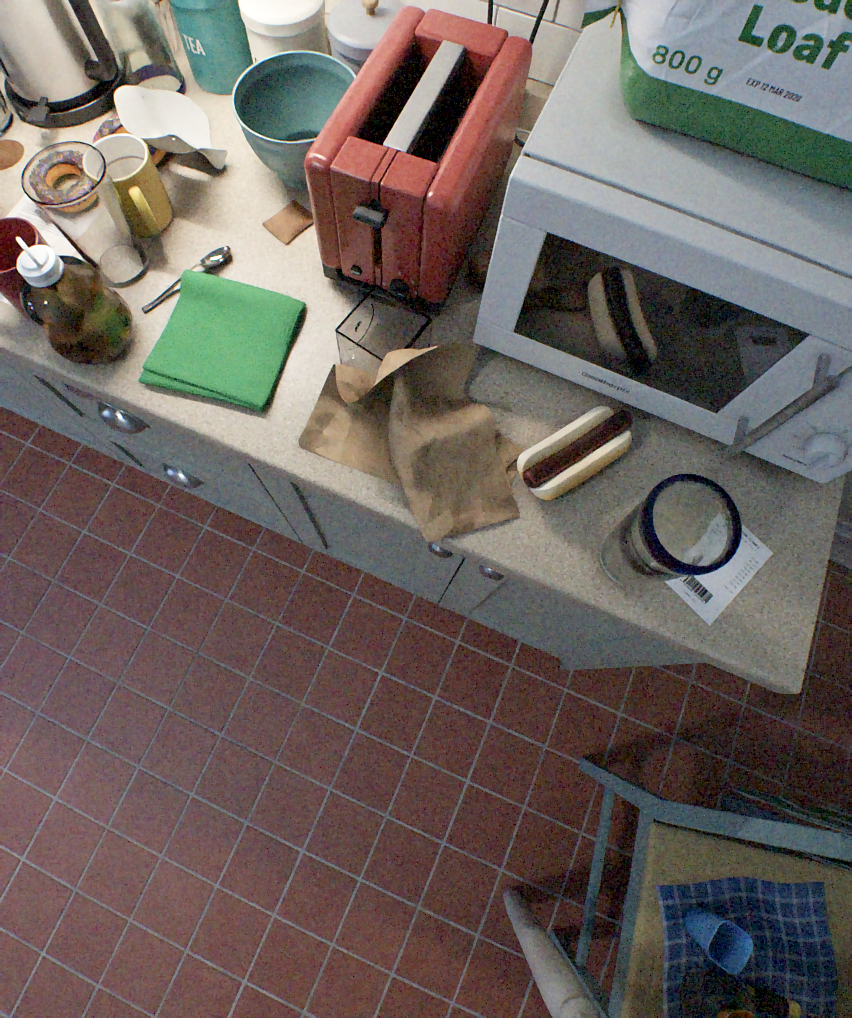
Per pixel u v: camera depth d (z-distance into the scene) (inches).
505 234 20.24
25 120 31.63
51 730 54.60
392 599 59.48
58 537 60.46
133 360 26.99
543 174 18.04
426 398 24.84
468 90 25.60
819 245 17.44
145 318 27.71
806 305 17.51
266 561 60.33
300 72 28.68
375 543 41.32
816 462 22.54
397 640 58.24
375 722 55.78
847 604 60.53
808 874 36.68
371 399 23.39
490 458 25.49
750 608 24.16
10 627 57.51
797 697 57.44
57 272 22.44
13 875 50.67
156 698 55.84
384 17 26.54
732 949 33.09
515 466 25.80
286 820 52.88
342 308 28.16
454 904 51.11
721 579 24.49
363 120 22.58
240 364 26.59
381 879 51.59
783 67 15.29
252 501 45.30
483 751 55.22
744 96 16.36
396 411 23.40
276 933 49.98
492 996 48.90
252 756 54.50
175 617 58.29
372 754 54.88
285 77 28.77
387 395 24.58
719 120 17.32
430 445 23.82
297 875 51.49
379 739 55.37
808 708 57.13
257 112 29.09
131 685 56.14
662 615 23.98
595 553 24.73
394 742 55.26
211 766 54.11
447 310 28.28
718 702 57.13
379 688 56.76
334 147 21.79
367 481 25.45
